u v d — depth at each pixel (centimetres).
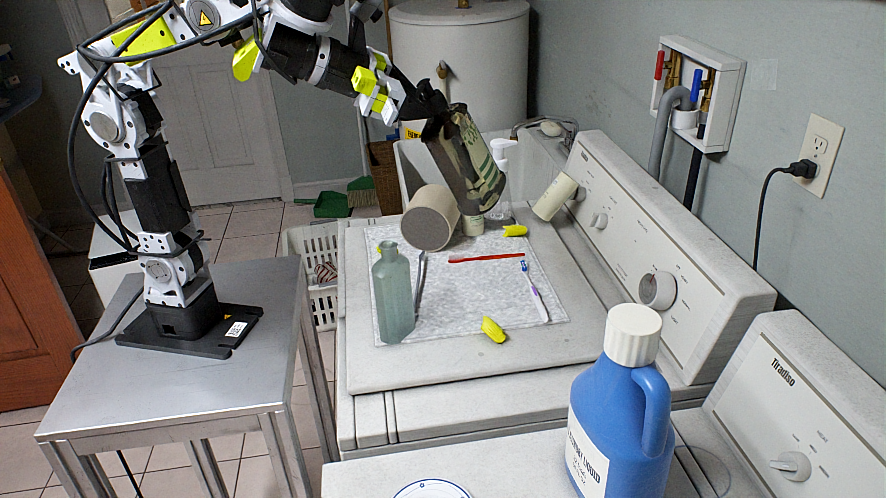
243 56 68.4
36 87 282.0
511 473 81.3
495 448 85.1
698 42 118.9
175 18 68.9
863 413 65.7
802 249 97.7
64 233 343.3
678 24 127.1
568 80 198.8
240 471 195.2
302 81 330.5
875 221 82.7
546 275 117.2
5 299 200.1
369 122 347.9
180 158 346.8
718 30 113.3
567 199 143.0
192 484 191.7
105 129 78.9
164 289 92.8
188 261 90.9
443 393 94.7
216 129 341.2
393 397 95.2
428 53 203.0
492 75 206.5
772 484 75.2
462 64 202.3
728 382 84.8
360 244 131.0
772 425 76.4
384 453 90.9
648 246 108.0
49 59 306.5
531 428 92.8
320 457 198.4
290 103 335.7
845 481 65.9
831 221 90.7
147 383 90.7
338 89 72.9
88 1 298.8
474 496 78.6
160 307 94.5
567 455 79.0
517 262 121.0
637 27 145.7
